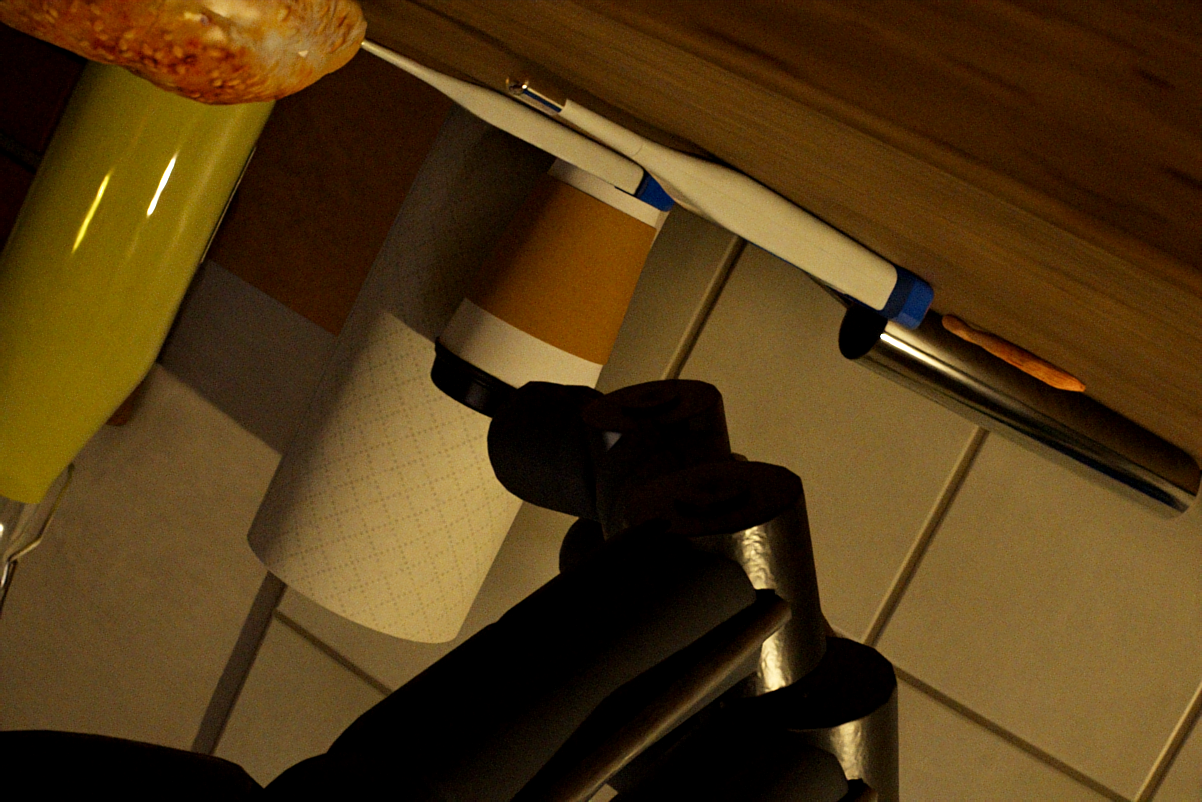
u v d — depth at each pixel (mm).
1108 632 728
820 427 781
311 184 900
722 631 106
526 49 240
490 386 610
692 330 806
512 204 683
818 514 779
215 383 915
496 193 683
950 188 141
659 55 154
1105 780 724
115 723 929
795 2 134
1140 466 551
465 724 91
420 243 696
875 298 330
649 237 627
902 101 131
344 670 864
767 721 117
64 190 510
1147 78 124
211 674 905
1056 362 401
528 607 100
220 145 523
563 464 137
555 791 91
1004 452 750
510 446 142
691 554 108
